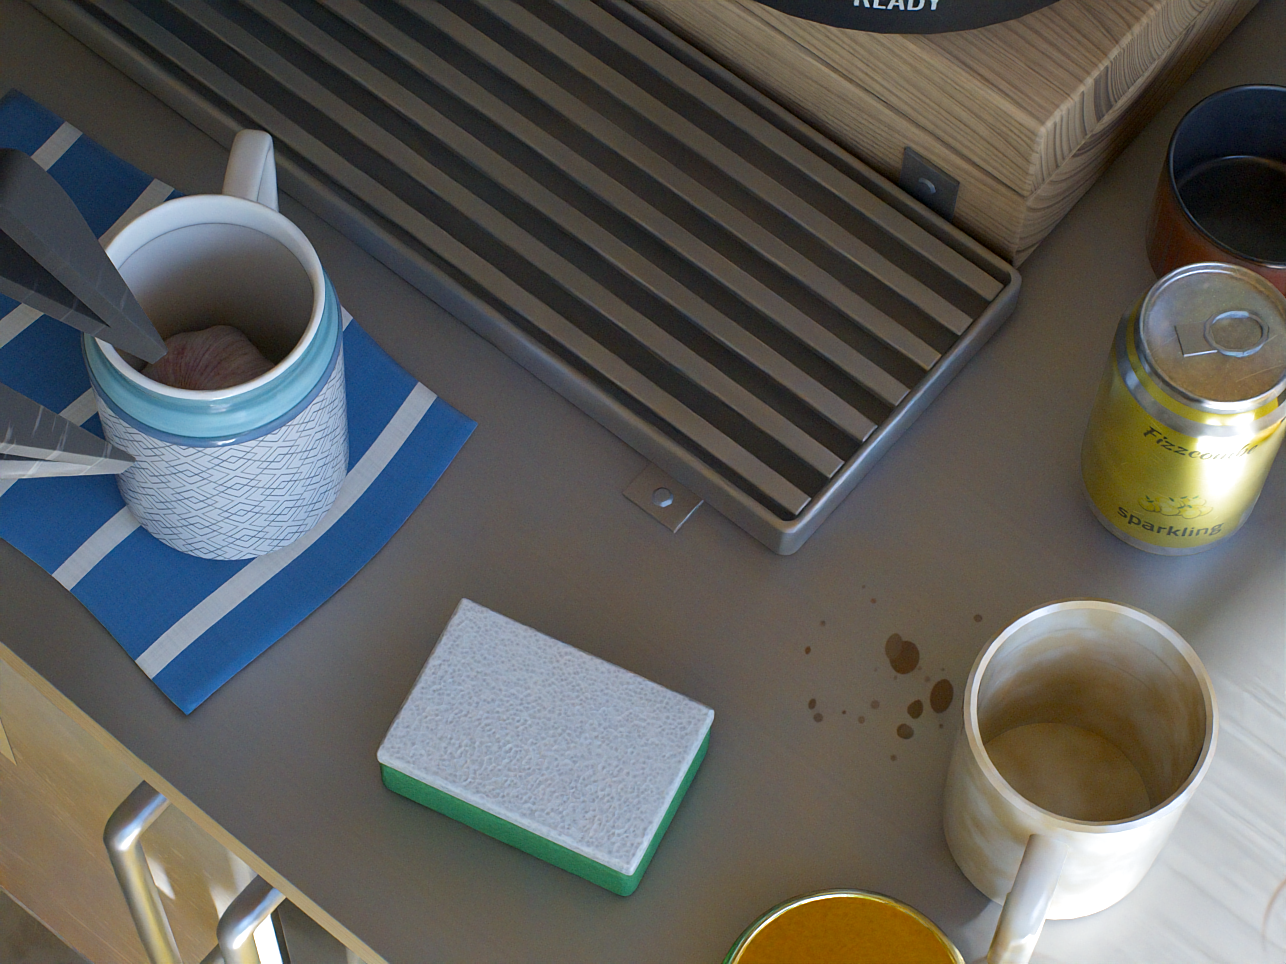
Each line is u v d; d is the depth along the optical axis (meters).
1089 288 1.185
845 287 1.157
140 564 1.121
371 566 1.125
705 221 1.189
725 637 1.116
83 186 1.192
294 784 1.086
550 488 1.141
